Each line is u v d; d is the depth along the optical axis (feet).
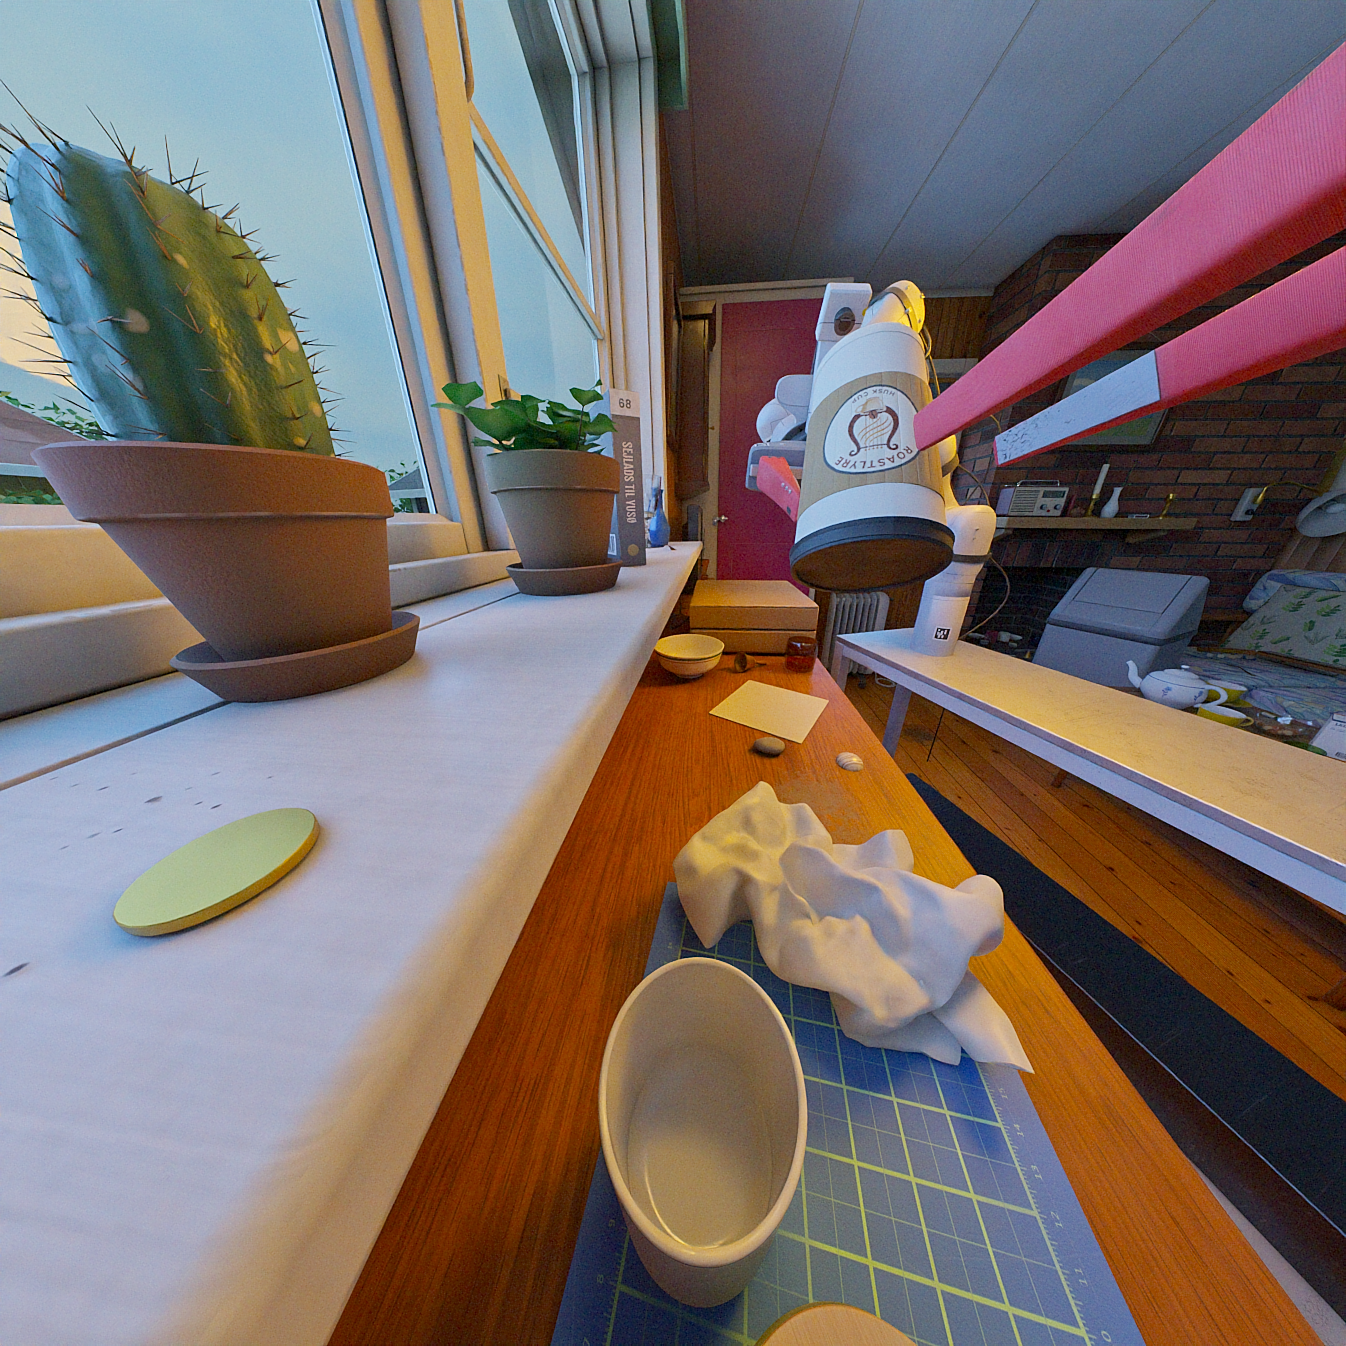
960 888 0.717
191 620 0.356
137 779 0.261
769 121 3.120
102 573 0.465
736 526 5.666
